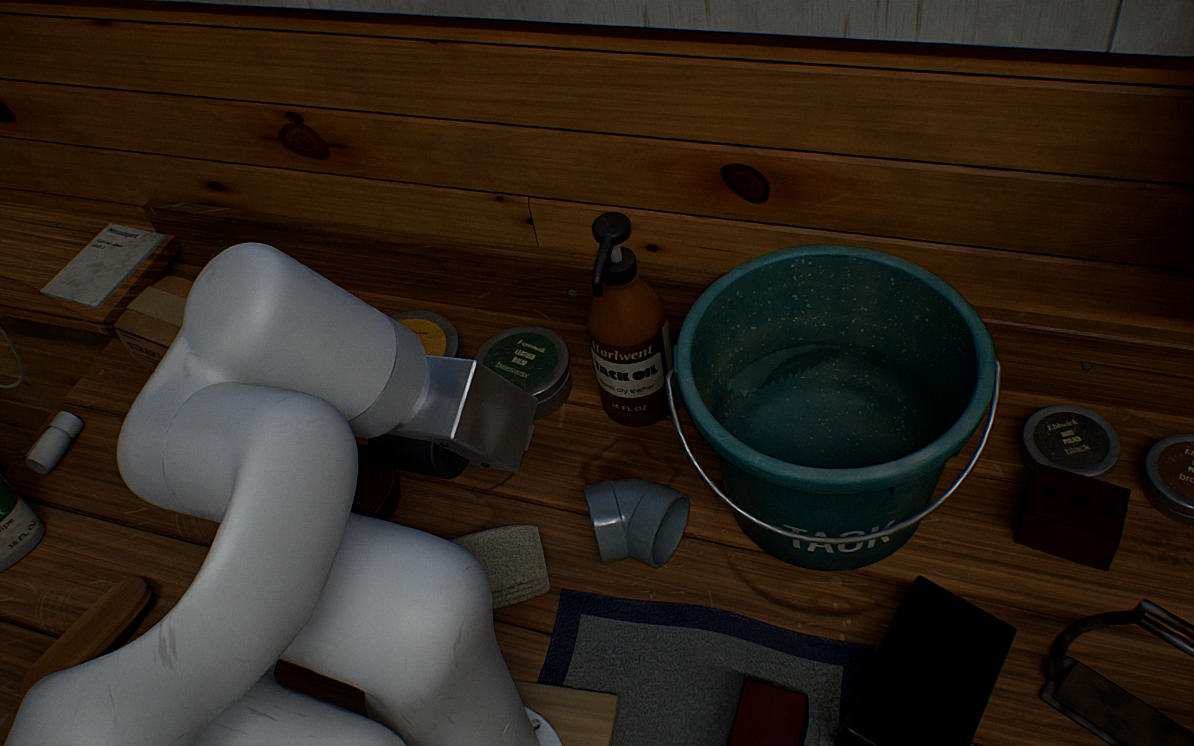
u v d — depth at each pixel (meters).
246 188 1.224
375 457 0.716
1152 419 0.978
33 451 1.120
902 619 0.824
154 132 1.205
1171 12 0.721
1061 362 0.973
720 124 0.936
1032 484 0.892
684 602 0.925
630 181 1.020
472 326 1.190
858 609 0.897
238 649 0.511
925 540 0.930
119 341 1.262
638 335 0.967
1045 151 0.849
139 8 1.070
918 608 0.829
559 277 1.119
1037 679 0.835
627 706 0.869
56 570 1.049
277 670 0.939
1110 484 0.880
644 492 0.924
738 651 0.886
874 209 0.948
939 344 0.894
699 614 0.913
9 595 1.037
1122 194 0.855
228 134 1.165
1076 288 0.938
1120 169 0.839
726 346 0.942
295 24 1.016
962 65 0.820
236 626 0.506
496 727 0.697
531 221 1.106
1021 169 0.869
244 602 0.506
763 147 0.946
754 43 0.866
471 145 1.055
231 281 0.574
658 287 1.080
